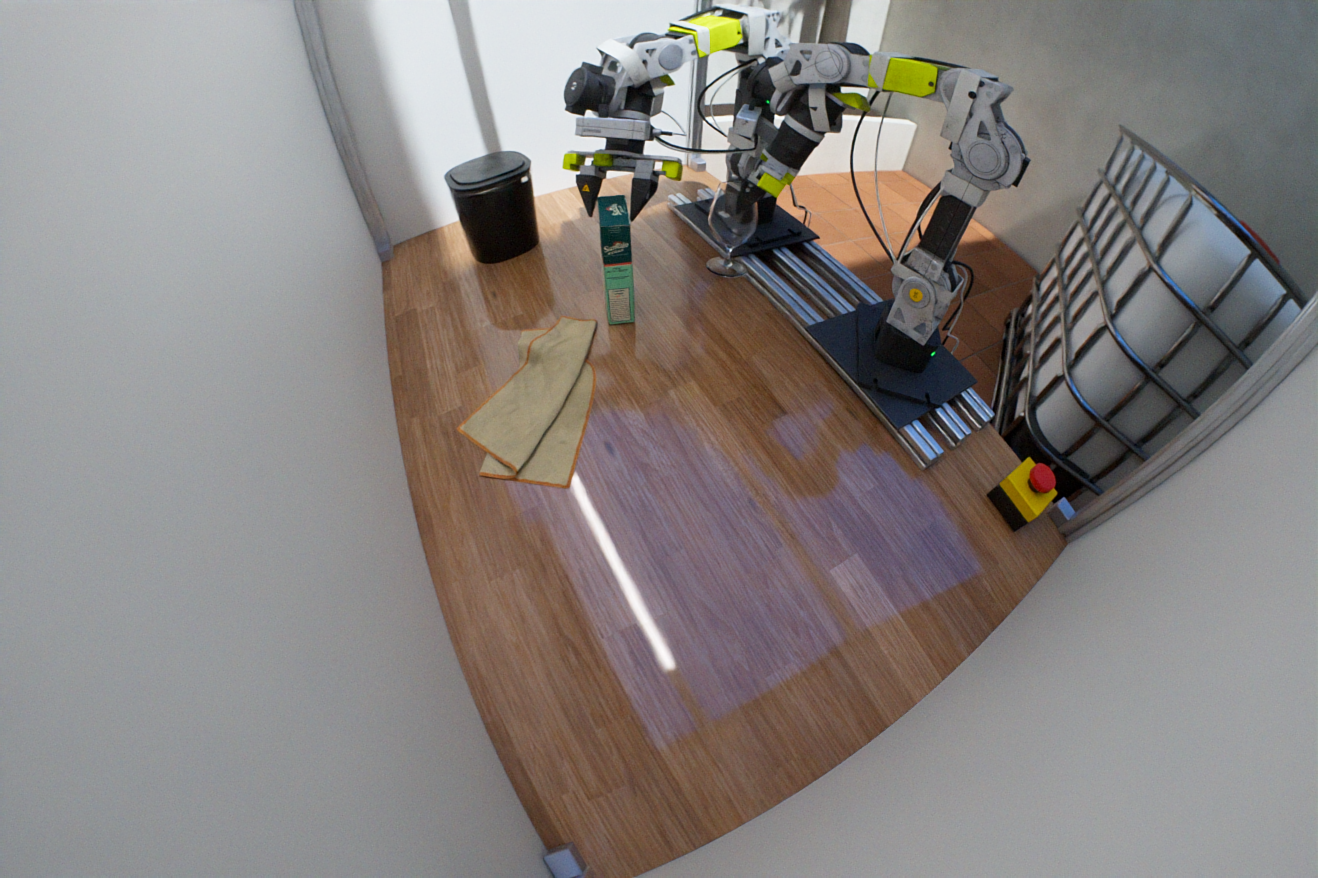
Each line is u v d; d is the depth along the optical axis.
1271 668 0.057
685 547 0.492
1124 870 0.054
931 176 2.665
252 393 0.216
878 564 0.486
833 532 0.507
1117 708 0.140
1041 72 1.491
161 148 0.110
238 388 0.199
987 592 0.465
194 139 0.145
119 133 0.070
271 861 0.074
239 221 0.220
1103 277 0.900
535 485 0.524
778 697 0.407
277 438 0.236
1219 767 0.052
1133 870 0.050
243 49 0.189
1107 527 0.404
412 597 0.375
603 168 0.548
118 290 0.092
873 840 0.194
